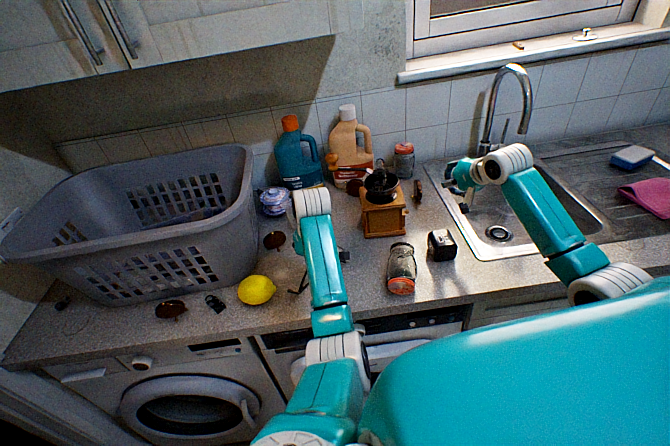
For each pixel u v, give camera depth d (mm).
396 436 209
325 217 615
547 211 602
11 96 1000
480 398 207
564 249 579
